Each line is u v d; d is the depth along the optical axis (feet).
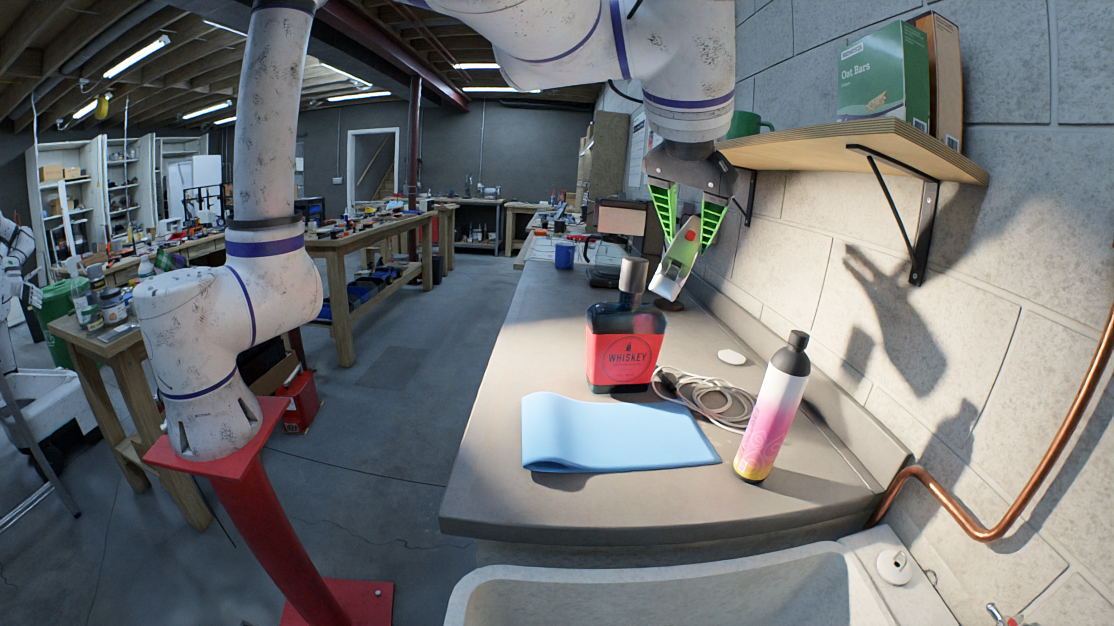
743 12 2.690
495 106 18.674
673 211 1.635
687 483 1.397
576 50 0.856
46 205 6.474
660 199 1.631
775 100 2.431
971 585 0.555
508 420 1.770
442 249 14.710
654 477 1.435
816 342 2.029
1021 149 0.561
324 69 11.494
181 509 2.783
